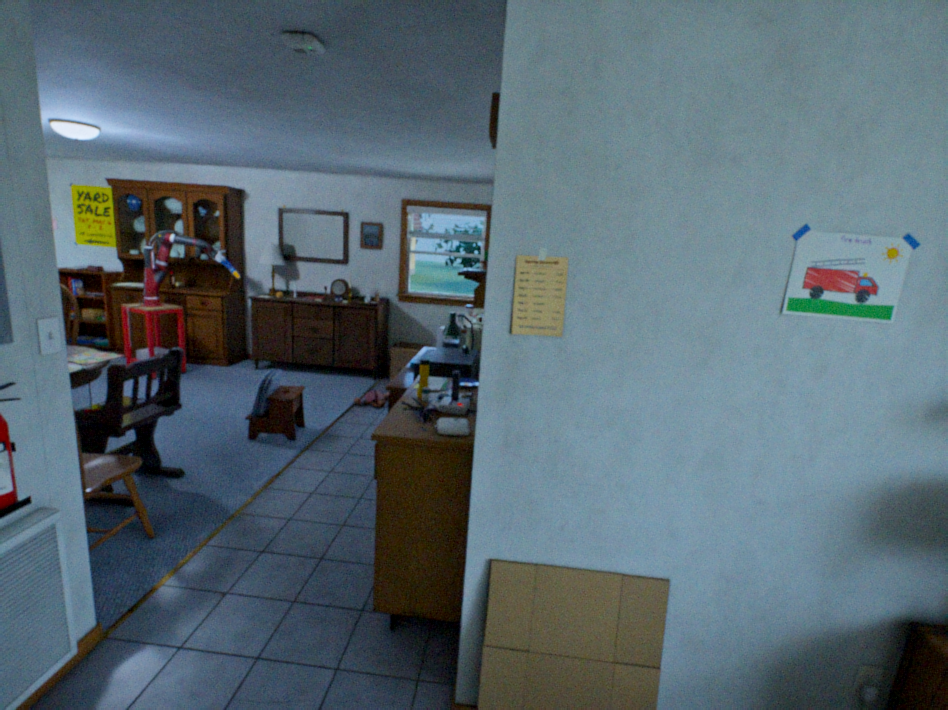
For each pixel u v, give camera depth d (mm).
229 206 5576
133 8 1693
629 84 1228
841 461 1374
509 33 1229
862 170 1222
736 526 1440
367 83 2326
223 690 1721
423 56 1942
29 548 1505
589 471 1445
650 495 1444
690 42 1198
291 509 2884
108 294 5898
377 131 3333
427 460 1868
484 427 1446
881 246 1252
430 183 5579
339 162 4820
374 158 4439
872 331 1296
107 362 2971
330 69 2168
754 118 1219
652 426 1401
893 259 1256
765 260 1284
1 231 1407
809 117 1208
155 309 5009
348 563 2441
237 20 1731
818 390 1340
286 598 2177
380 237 5730
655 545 1474
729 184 1255
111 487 2825
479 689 1550
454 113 2744
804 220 1256
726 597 1488
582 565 1509
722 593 1487
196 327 5706
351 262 5843
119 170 5864
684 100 1225
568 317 1359
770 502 1416
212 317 5671
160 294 5660
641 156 1260
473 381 2621
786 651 1507
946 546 1397
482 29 1665
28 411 1532
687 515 1446
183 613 2051
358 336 5525
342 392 5137
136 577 2240
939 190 1216
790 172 1237
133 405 2769
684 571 1483
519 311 1365
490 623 1535
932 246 1242
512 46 1234
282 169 5644
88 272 5817
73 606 1760
